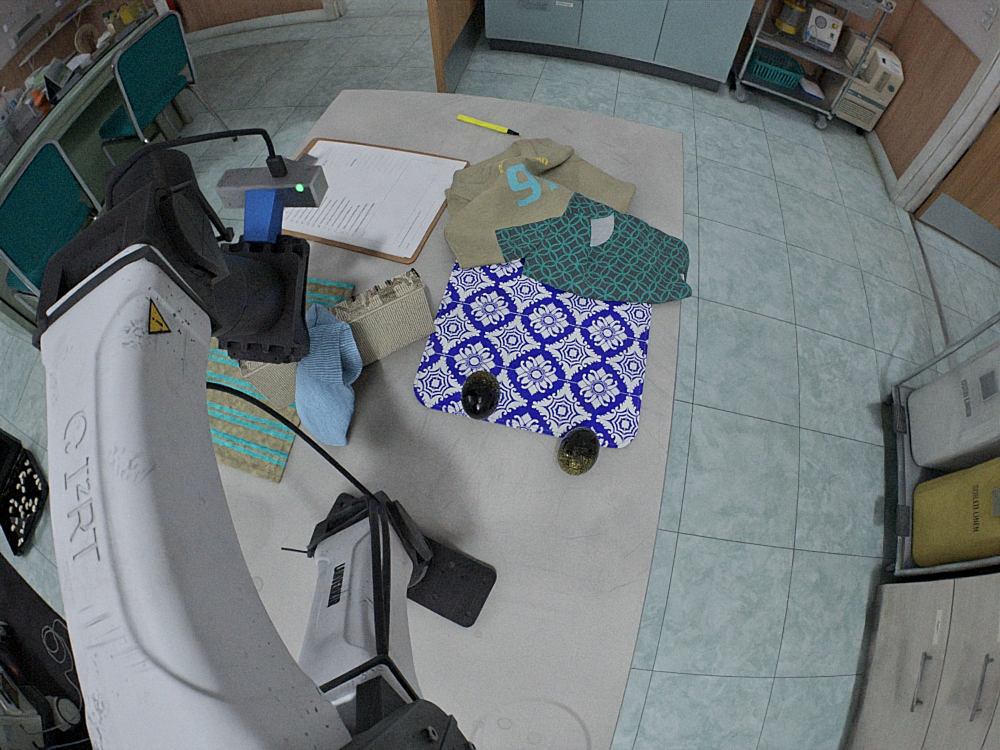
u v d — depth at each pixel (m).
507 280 0.601
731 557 1.170
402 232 0.633
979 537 0.758
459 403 0.534
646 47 1.860
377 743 0.091
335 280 0.606
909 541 1.049
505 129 0.721
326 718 0.097
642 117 1.893
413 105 0.765
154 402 0.114
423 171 0.683
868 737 0.778
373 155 0.702
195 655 0.075
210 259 0.182
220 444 0.508
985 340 1.486
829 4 1.561
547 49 2.062
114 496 0.088
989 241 1.591
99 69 1.123
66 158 0.922
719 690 1.020
